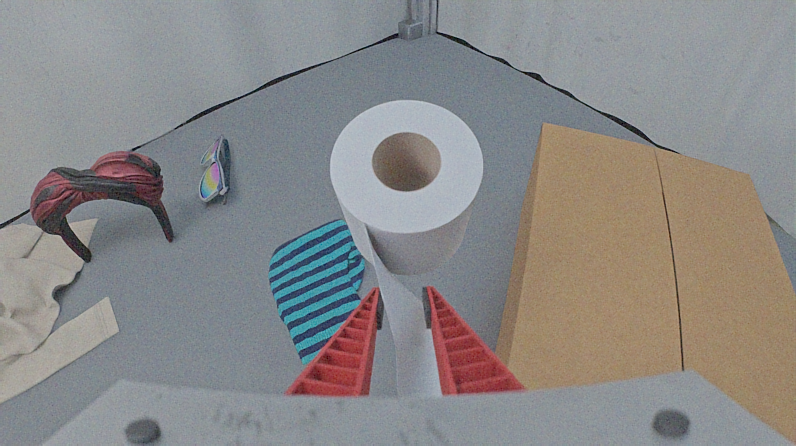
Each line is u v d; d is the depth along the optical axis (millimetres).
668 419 52
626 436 52
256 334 418
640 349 255
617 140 409
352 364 121
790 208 466
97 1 473
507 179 562
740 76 446
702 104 525
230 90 723
